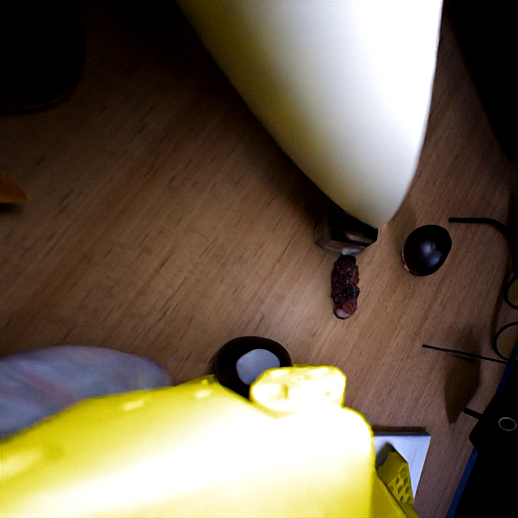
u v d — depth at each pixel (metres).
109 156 0.075
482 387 0.246
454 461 0.235
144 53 0.076
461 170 0.175
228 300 0.100
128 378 0.063
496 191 0.206
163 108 0.081
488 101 0.181
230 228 0.097
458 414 0.226
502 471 1.898
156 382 0.072
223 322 0.101
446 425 0.216
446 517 0.245
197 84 0.085
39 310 0.072
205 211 0.091
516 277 0.232
